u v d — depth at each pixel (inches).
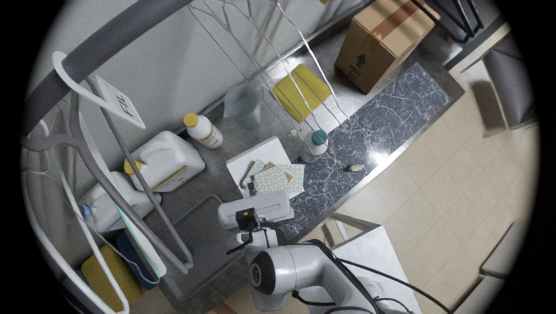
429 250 65.87
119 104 10.13
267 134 37.03
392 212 68.42
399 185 70.04
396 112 37.57
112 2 14.41
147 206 31.78
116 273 47.09
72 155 23.45
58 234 33.62
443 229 67.05
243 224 19.03
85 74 7.48
